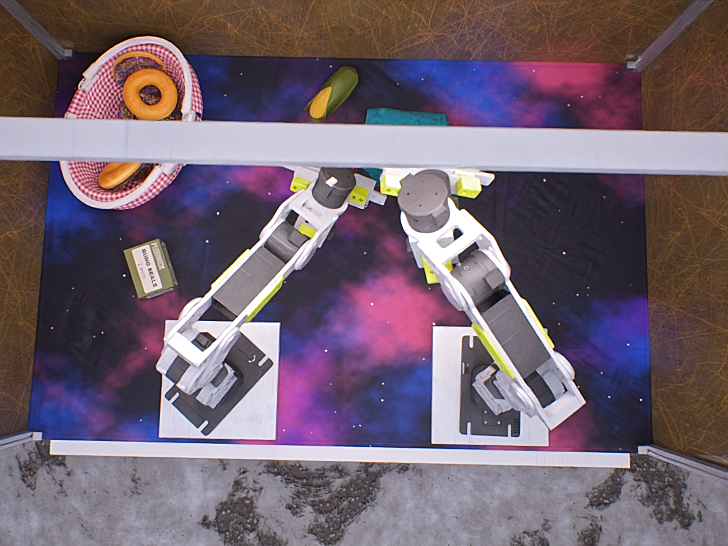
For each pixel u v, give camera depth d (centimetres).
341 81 132.3
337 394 130.5
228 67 139.1
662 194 127.6
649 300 132.3
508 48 133.2
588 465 129.0
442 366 130.0
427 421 129.8
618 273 133.5
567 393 85.7
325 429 129.6
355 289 133.1
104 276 133.5
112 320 132.4
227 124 54.9
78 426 129.7
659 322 127.7
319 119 136.4
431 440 128.6
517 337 80.4
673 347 121.8
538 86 138.5
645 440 129.4
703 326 111.4
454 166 55.0
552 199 135.5
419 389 130.6
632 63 137.3
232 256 134.0
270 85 138.6
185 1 117.7
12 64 121.0
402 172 85.9
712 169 54.5
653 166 54.4
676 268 121.3
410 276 133.5
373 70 139.0
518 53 135.3
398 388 130.6
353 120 137.6
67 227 134.8
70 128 54.9
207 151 54.6
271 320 132.3
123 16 123.6
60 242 134.4
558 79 138.7
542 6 116.6
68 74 138.9
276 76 138.8
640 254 134.0
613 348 131.6
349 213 135.1
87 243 134.3
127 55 119.4
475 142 54.7
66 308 132.7
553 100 138.1
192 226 134.8
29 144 54.7
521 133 54.8
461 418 127.8
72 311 132.6
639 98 138.2
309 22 124.3
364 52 136.5
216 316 132.5
